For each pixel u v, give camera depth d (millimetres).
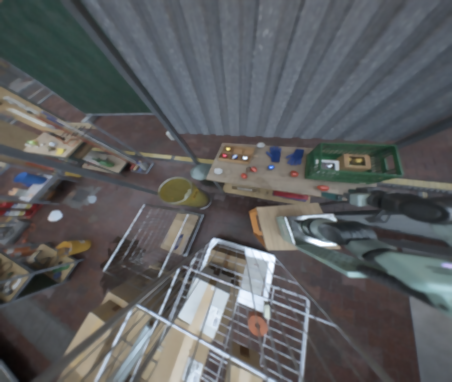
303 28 411
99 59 1837
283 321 1156
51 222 2253
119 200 2163
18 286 1311
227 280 667
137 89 763
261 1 378
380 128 703
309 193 812
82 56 1843
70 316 1527
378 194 303
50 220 2274
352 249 388
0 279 1391
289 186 857
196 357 520
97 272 1695
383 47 412
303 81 564
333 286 1190
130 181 2306
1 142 1998
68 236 2047
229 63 551
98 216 2103
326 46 444
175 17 457
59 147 1671
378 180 690
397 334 1001
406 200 246
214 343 1183
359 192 352
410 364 933
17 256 1840
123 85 2182
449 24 347
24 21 1572
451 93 489
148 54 588
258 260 1258
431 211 216
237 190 1623
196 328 529
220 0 393
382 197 289
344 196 367
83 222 2110
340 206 1467
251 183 922
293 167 911
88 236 1970
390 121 653
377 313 1068
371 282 1153
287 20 408
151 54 585
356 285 1164
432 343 949
